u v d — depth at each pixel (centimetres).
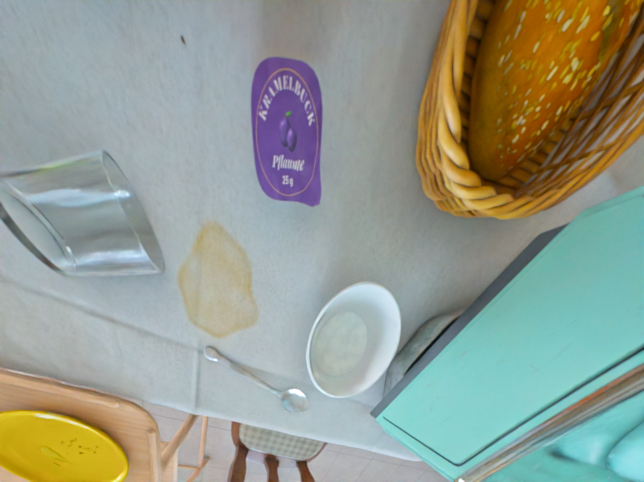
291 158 19.0
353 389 30.3
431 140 19.7
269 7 17.1
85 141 18.5
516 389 18.1
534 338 18.7
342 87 19.0
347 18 17.8
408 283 27.7
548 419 15.9
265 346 29.1
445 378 23.7
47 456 31.7
